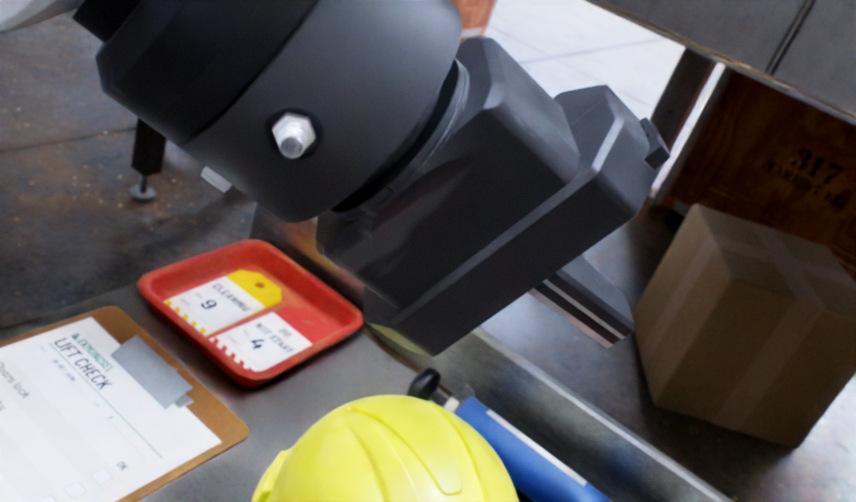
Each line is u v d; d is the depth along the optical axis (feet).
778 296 7.491
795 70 4.546
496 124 0.754
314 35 0.649
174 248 8.037
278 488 1.988
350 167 0.707
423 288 0.884
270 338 2.876
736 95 11.467
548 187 0.802
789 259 8.274
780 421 8.229
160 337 2.726
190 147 0.730
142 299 2.864
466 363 2.876
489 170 0.787
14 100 9.569
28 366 2.418
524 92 0.794
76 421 2.300
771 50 4.589
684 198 12.312
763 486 7.730
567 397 2.668
